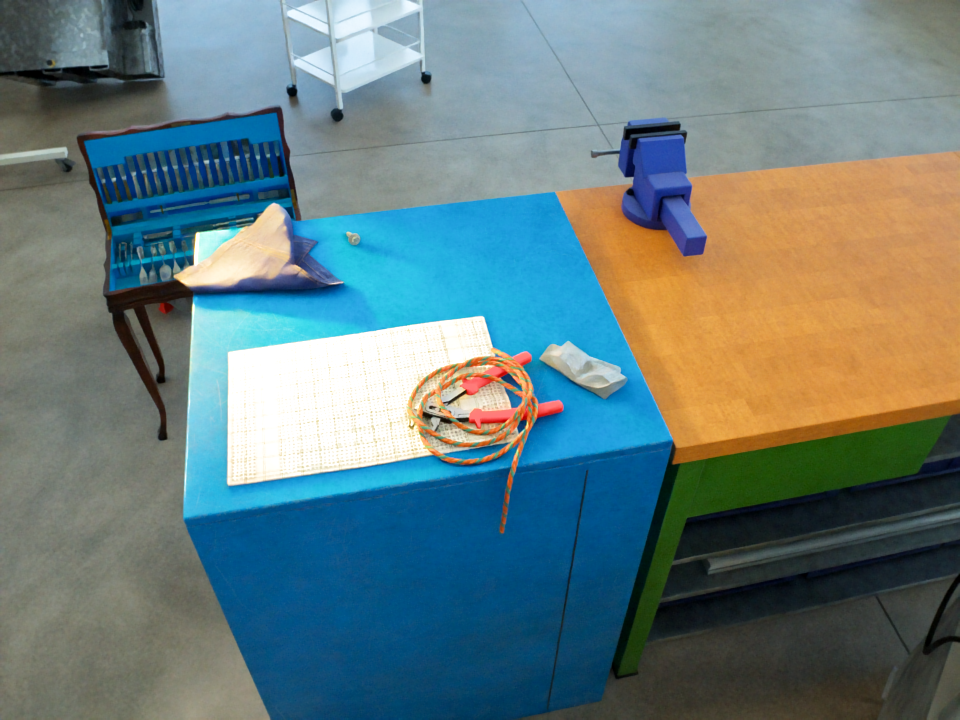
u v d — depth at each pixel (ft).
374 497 4.142
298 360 4.695
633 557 5.098
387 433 4.329
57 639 6.947
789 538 5.863
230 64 14.387
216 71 14.201
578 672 6.144
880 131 13.028
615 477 4.451
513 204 5.790
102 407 8.793
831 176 6.402
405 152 12.367
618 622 5.691
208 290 5.071
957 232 5.917
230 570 4.324
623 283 5.460
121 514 7.848
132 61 13.237
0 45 12.197
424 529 4.421
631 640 6.336
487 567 4.822
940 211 6.099
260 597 4.560
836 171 6.454
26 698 6.581
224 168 7.761
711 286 5.449
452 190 11.674
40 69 13.240
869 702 6.624
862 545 6.422
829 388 4.817
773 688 6.714
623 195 6.045
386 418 4.401
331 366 4.664
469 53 14.715
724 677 6.782
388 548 4.477
